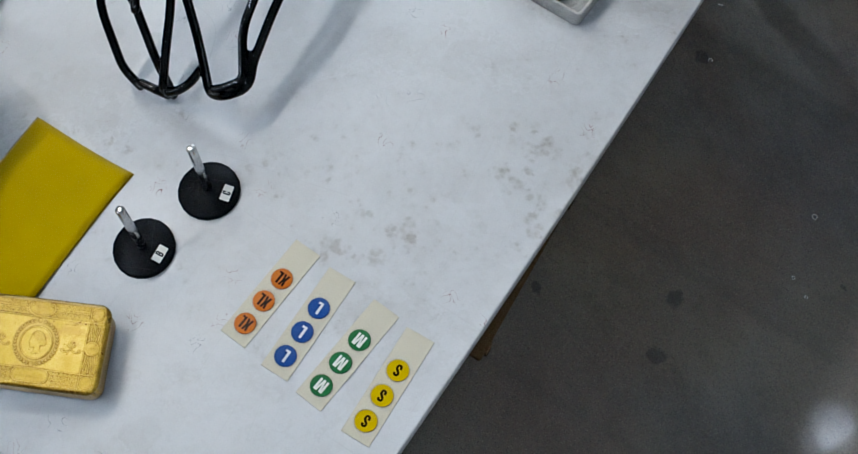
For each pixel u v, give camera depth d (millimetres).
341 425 817
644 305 1815
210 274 872
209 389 829
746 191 1914
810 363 1766
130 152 924
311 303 859
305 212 898
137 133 933
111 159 921
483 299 863
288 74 960
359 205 901
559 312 1810
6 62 969
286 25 984
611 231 1877
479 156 922
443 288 867
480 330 852
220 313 857
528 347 1782
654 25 986
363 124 936
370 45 974
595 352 1778
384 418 818
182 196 898
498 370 1764
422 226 892
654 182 1921
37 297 862
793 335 1789
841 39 2072
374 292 866
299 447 809
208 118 939
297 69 962
